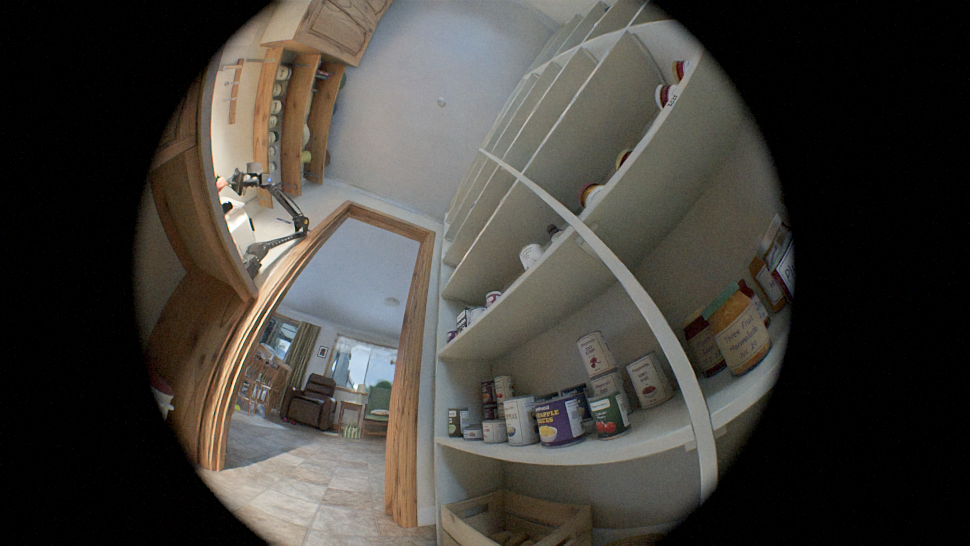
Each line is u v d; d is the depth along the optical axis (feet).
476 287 3.031
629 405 0.731
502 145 2.951
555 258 1.082
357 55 1.922
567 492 0.780
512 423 0.958
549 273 1.186
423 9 1.473
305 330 10.236
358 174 4.901
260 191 2.340
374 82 2.955
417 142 4.431
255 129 1.412
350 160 4.515
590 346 1.133
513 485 1.265
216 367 0.848
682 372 0.273
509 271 2.781
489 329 1.768
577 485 0.764
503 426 1.128
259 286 1.940
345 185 5.028
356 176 4.938
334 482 1.524
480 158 3.931
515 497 1.043
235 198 1.748
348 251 7.207
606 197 0.757
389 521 0.890
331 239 6.641
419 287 3.852
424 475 1.528
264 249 1.878
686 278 0.739
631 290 0.551
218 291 1.262
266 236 2.485
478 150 4.329
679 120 0.331
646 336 0.944
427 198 5.810
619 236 0.950
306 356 9.197
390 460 1.724
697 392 0.194
